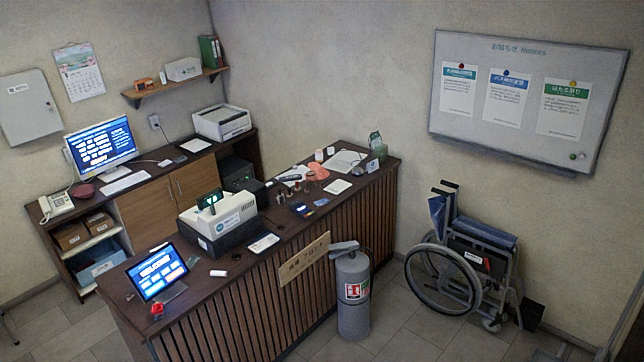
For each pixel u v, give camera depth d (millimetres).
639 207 1963
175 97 3655
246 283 2118
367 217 2797
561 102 1997
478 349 2560
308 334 2741
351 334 2663
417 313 2837
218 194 2015
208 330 2008
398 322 2786
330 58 2914
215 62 3609
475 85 2262
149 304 1874
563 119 2024
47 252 3256
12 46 2671
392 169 2788
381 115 2821
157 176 3252
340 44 2799
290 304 2453
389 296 2987
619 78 1786
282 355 2589
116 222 3268
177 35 3486
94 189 3019
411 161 2814
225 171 3948
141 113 3473
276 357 2546
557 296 2480
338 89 2988
